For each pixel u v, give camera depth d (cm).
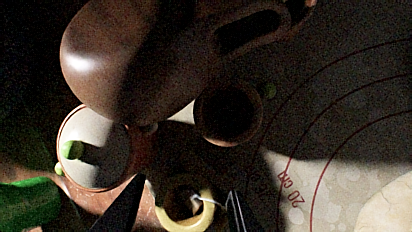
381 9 22.0
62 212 29.3
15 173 31.3
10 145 31.6
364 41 22.3
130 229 8.5
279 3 16.6
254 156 24.2
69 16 30.1
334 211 22.4
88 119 19.6
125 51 14.1
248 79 24.6
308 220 22.8
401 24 21.6
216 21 15.6
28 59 25.6
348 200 22.1
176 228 21.9
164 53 14.6
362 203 21.9
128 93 14.9
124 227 8.3
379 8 22.1
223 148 24.9
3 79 23.1
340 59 22.7
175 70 15.2
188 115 25.9
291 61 23.7
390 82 21.7
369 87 22.1
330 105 22.8
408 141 21.2
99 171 19.1
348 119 22.4
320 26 23.2
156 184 26.5
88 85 14.9
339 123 22.5
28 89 27.1
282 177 23.4
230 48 18.2
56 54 30.3
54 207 28.3
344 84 22.6
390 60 21.7
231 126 23.8
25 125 31.1
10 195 23.9
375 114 21.9
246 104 22.9
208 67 17.3
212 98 22.3
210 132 21.2
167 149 26.3
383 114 21.7
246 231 9.5
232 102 23.9
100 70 14.3
